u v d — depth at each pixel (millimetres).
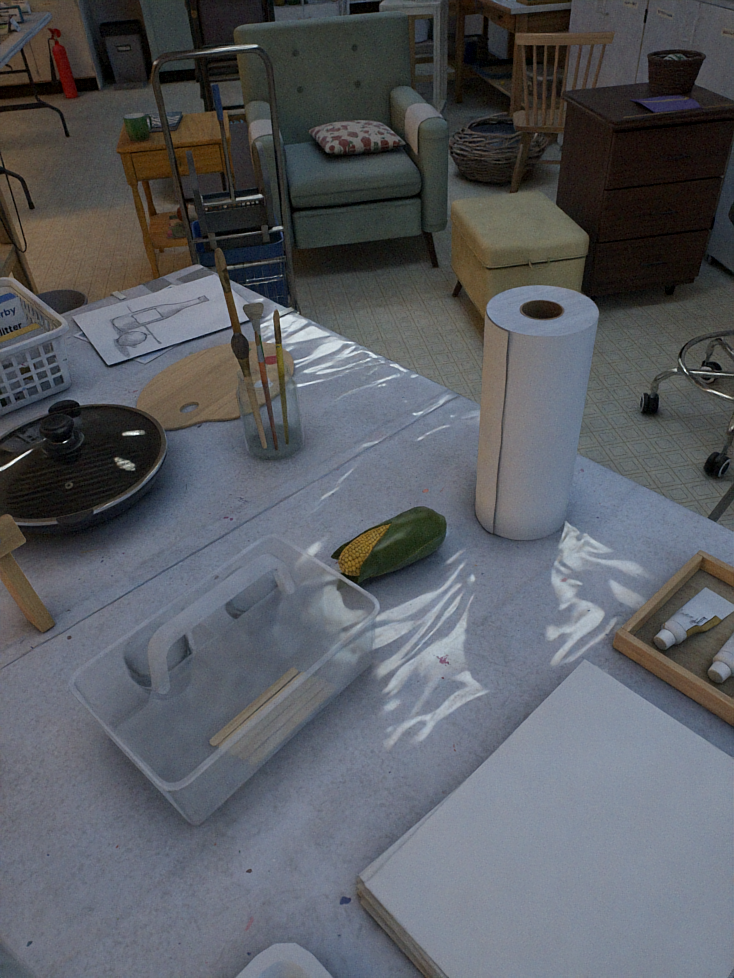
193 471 1049
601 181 2549
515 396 782
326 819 655
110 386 1237
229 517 970
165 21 6146
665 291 2943
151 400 1187
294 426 1121
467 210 2691
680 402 2370
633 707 696
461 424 1102
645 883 578
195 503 995
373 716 732
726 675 720
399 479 1012
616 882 579
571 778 646
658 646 762
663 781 640
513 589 849
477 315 2892
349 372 1231
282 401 1026
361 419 1125
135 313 1430
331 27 3191
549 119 3336
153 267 3195
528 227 2517
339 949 576
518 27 4051
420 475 1015
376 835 642
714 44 2853
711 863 586
